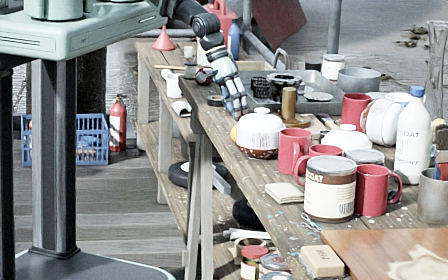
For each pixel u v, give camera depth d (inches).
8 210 130.41
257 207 104.94
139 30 130.34
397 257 91.64
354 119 126.40
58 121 139.13
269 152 115.31
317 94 140.08
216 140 124.01
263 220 102.64
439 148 99.51
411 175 110.39
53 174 141.35
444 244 94.72
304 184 107.65
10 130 128.31
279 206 103.56
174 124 212.22
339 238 95.13
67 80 138.12
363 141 110.79
